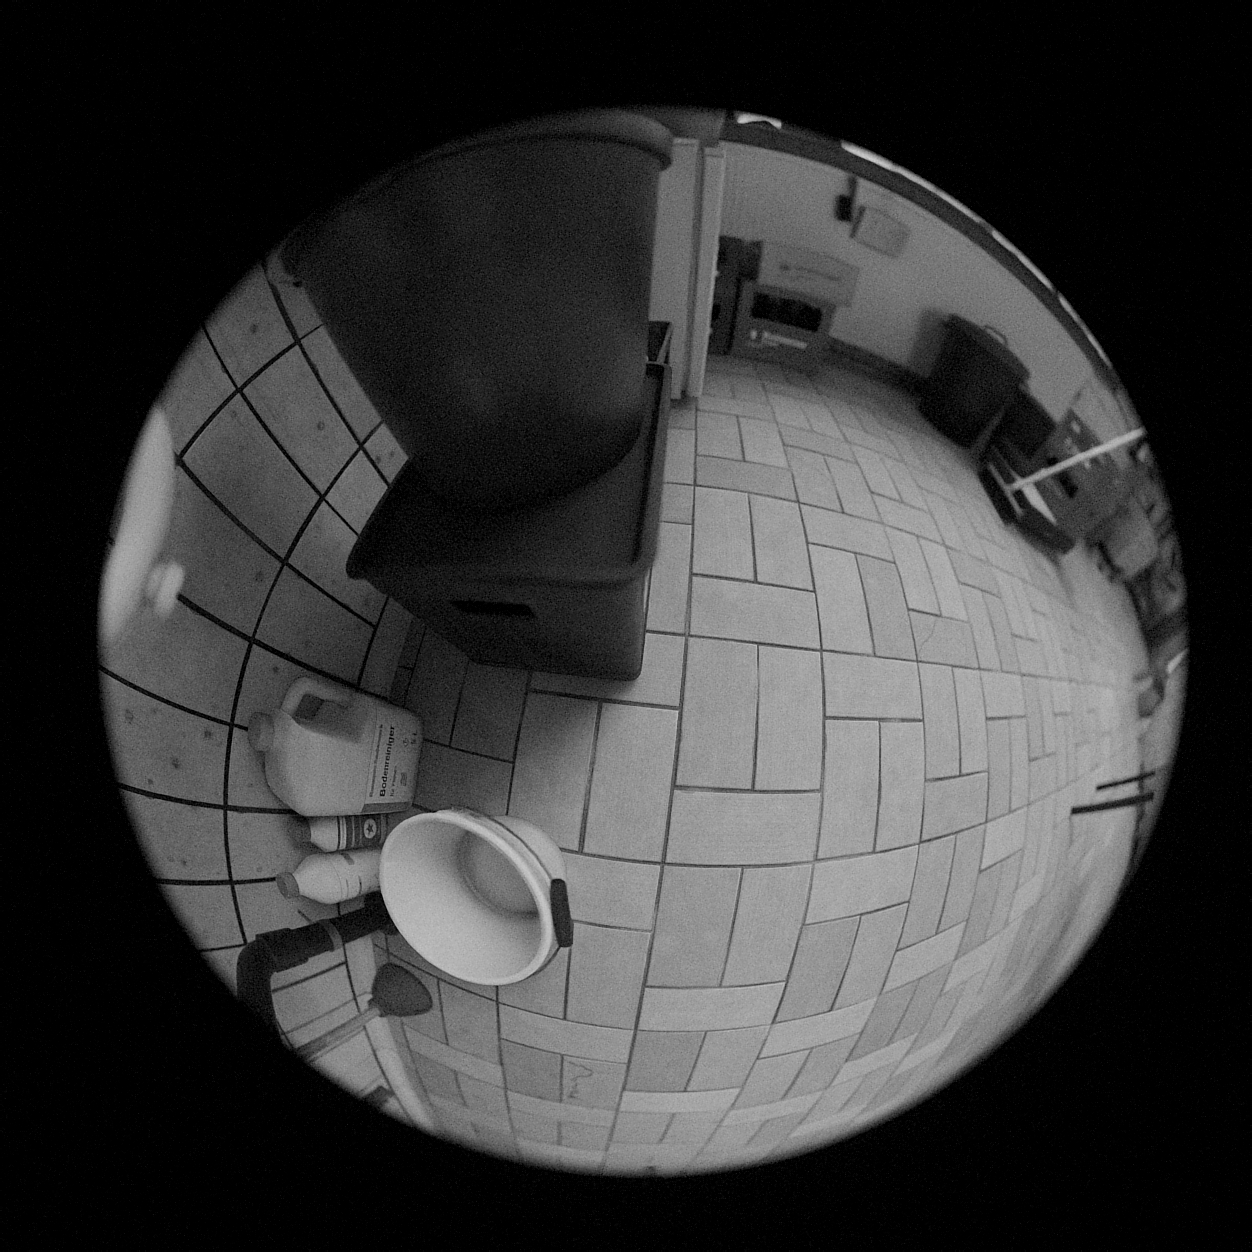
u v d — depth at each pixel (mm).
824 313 715
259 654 248
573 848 431
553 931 254
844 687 520
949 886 347
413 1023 227
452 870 372
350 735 331
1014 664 523
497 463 228
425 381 141
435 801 448
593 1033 280
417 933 229
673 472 710
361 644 475
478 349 132
